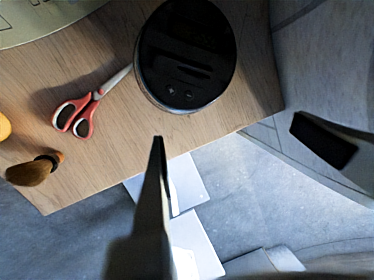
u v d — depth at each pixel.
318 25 0.302
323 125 0.087
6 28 0.347
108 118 0.402
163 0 0.350
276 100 0.429
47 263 1.378
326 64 0.306
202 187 1.317
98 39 0.357
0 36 0.350
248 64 0.398
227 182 1.339
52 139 0.404
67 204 0.454
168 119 0.416
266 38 0.387
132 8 0.349
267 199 1.420
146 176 0.071
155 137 0.096
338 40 0.285
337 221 1.537
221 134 0.440
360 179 0.078
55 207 0.453
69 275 1.431
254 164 1.317
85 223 1.320
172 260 0.050
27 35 0.350
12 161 0.411
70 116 0.383
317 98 0.342
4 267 1.341
